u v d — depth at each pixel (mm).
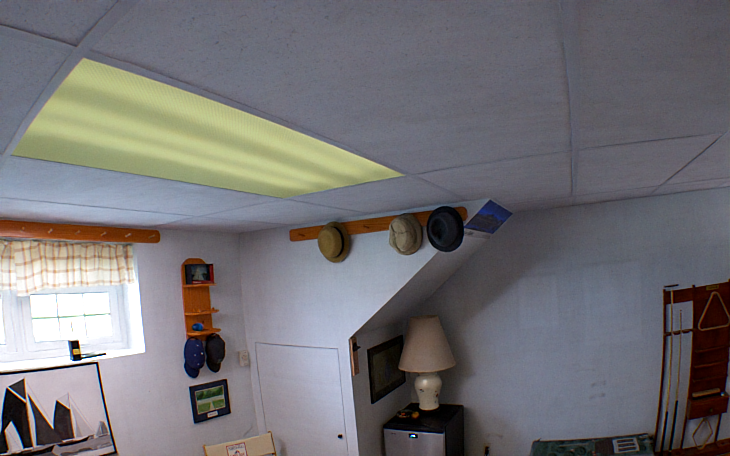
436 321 2951
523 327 2956
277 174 1335
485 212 2373
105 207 1532
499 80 714
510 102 826
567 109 862
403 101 806
